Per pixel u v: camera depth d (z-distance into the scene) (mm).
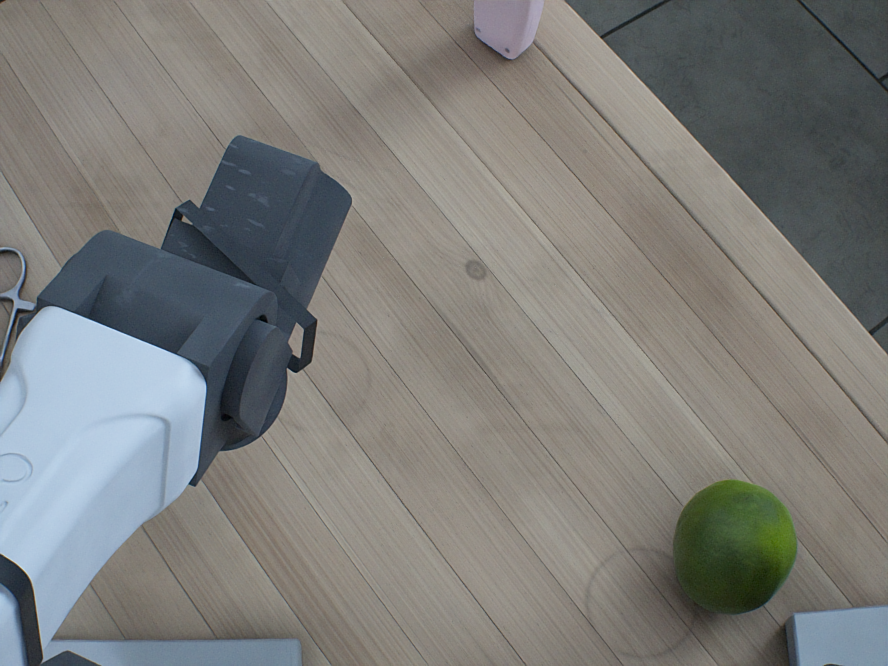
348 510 803
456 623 777
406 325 856
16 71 926
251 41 945
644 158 920
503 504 809
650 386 847
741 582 733
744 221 903
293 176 545
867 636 767
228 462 811
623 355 856
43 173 890
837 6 2166
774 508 745
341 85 932
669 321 868
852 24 2151
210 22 951
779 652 778
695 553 741
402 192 898
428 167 907
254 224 541
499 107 931
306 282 568
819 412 846
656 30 2117
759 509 740
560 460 823
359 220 887
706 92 2070
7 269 858
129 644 743
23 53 933
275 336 496
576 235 891
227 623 769
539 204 899
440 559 793
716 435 836
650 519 810
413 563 791
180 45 941
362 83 934
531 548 799
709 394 847
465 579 788
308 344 528
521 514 807
